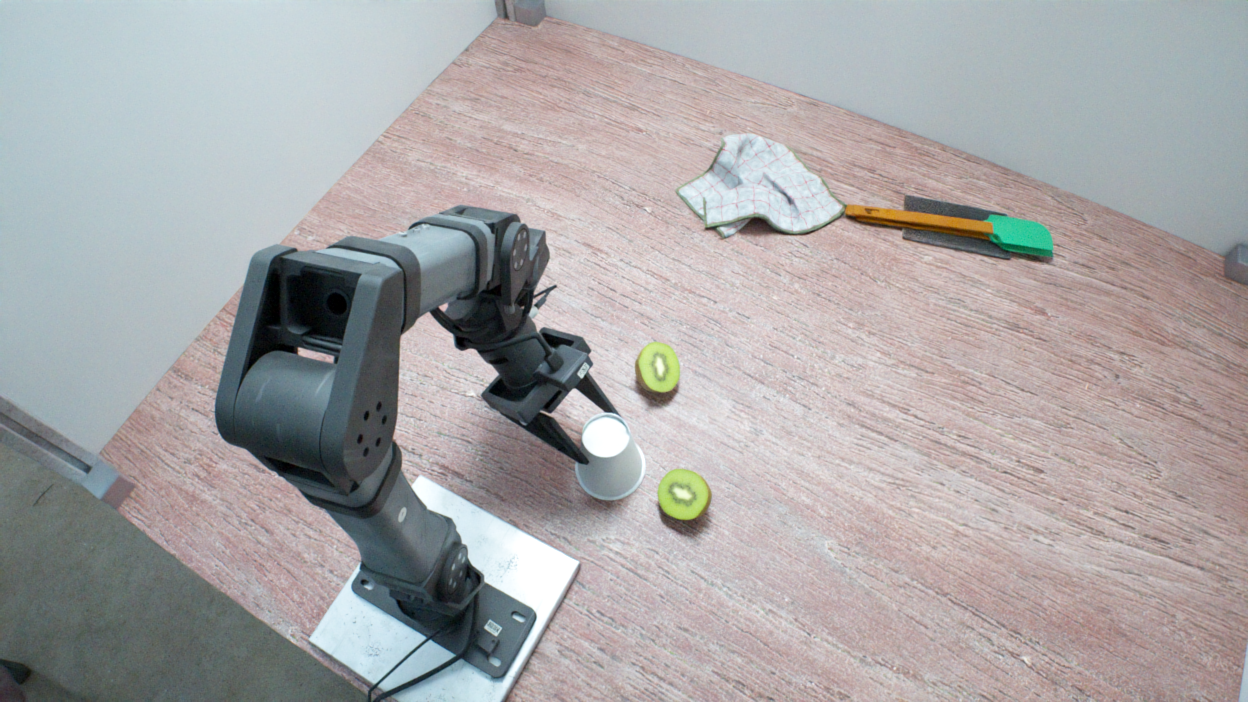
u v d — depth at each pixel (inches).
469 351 35.08
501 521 30.09
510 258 23.62
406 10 40.27
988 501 30.42
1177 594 27.84
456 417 33.32
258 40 32.12
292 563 30.02
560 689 27.29
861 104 41.91
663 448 32.25
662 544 30.07
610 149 41.60
